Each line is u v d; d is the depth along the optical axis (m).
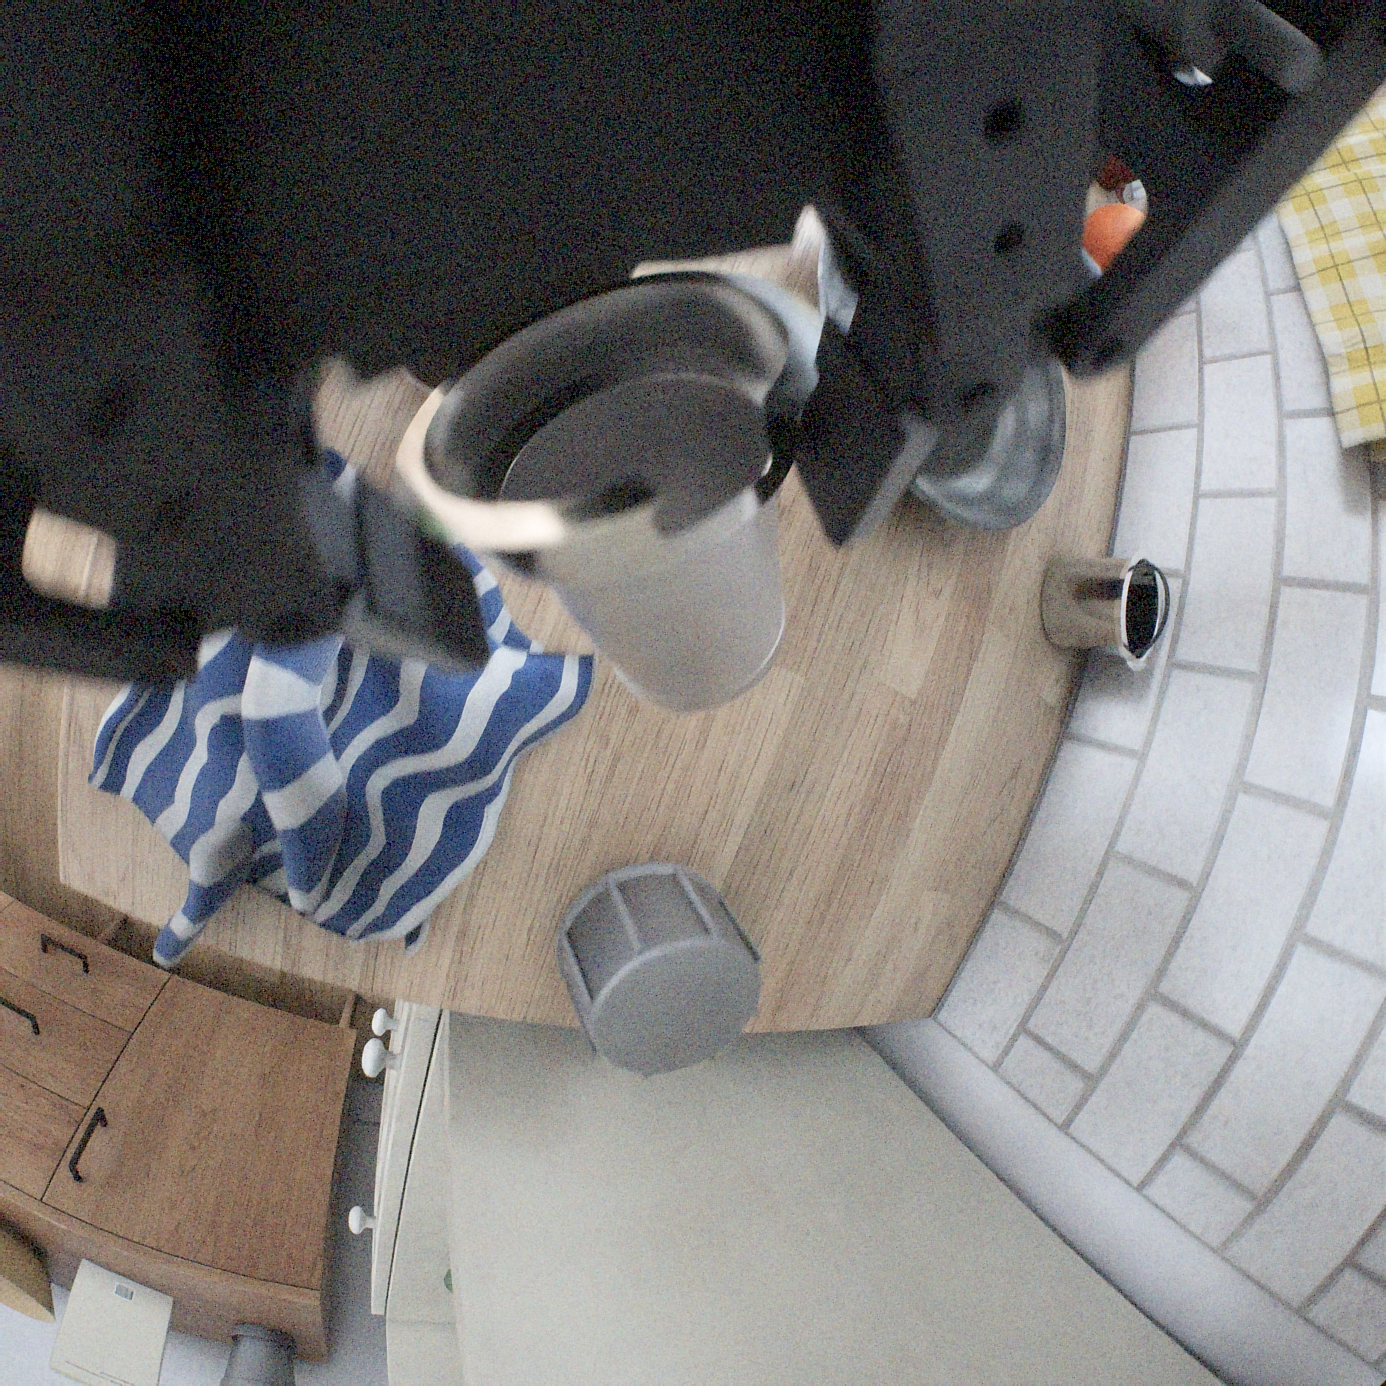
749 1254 0.173
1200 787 0.248
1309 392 0.187
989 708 0.322
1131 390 0.350
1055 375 0.252
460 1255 0.132
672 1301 0.139
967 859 0.345
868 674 0.276
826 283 0.186
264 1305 0.291
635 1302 0.134
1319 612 0.188
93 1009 0.508
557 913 0.235
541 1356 0.098
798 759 0.268
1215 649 0.258
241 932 0.178
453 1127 0.198
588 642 0.218
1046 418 0.263
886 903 0.319
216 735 0.153
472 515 0.069
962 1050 0.341
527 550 0.076
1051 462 0.260
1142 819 0.282
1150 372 0.328
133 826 0.152
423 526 0.072
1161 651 0.299
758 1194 0.215
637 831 0.242
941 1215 0.210
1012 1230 0.194
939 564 0.283
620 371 0.112
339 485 0.058
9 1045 0.310
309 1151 0.568
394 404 0.171
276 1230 0.400
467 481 0.100
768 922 0.283
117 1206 0.258
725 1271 0.160
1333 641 0.177
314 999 1.009
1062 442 0.258
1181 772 0.264
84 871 0.142
